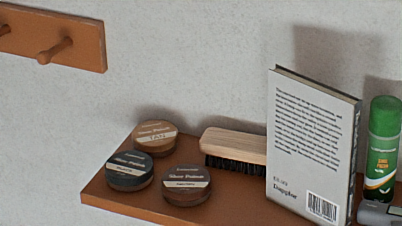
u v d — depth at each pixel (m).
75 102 1.492
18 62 1.497
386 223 1.220
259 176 1.337
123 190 1.296
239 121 1.388
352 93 1.293
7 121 1.572
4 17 1.438
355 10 1.230
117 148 1.395
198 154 1.384
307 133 1.184
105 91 1.457
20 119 1.558
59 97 1.500
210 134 1.357
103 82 1.450
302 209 1.248
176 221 1.251
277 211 1.265
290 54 1.299
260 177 1.335
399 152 1.310
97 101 1.473
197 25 1.334
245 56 1.329
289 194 1.254
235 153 1.326
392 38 1.230
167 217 1.254
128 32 1.385
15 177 1.633
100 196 1.288
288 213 1.262
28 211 1.664
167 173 1.298
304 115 1.175
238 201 1.284
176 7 1.332
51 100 1.510
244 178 1.332
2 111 1.565
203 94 1.388
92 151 1.530
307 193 1.229
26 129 1.564
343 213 1.197
